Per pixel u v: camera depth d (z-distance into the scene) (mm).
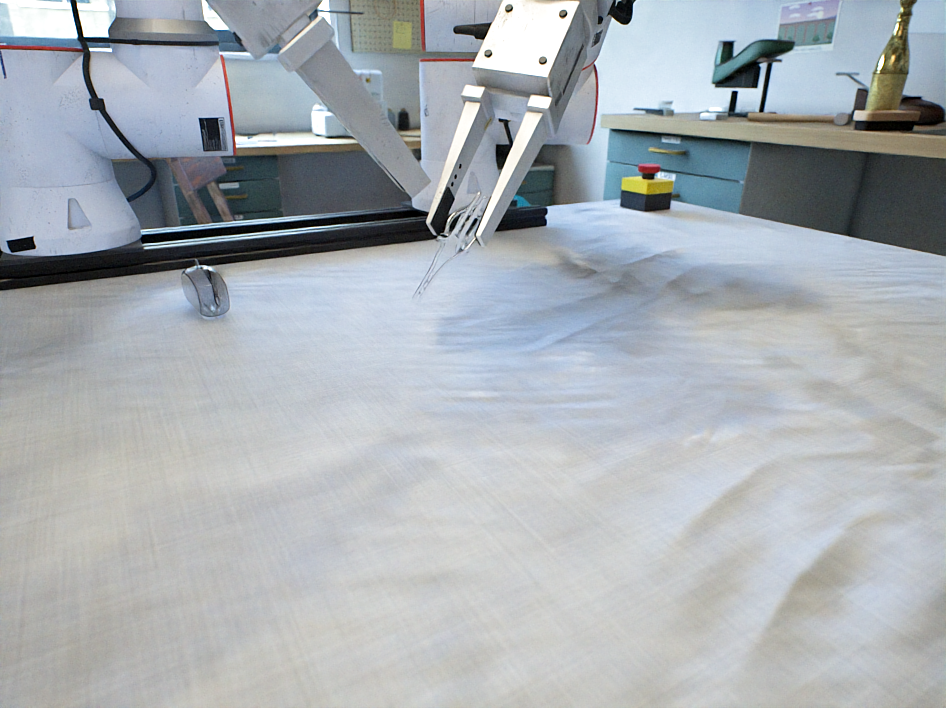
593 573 309
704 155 1772
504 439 424
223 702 243
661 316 650
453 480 380
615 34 2707
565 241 954
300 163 3150
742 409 466
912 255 894
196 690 248
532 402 473
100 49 2573
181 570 308
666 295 715
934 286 756
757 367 535
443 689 249
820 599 295
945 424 448
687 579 306
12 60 646
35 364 528
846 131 1394
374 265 820
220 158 2310
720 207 1760
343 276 773
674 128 1795
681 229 1040
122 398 473
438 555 320
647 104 2631
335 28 3013
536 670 258
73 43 2670
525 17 466
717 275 792
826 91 1996
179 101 715
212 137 749
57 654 263
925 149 1269
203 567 310
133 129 712
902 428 442
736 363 543
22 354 547
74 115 683
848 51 1918
